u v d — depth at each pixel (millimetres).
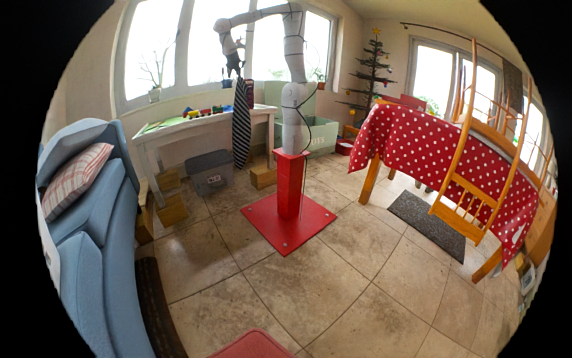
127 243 347
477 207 465
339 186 1355
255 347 244
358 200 1190
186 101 1020
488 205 365
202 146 1326
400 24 1186
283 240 852
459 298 452
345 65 1907
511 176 234
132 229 432
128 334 101
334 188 1324
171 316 409
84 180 155
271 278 674
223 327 446
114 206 349
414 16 868
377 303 564
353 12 1363
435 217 1055
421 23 922
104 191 267
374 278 679
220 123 820
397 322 465
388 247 839
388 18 1248
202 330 409
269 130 1052
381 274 694
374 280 669
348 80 2110
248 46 1149
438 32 819
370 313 528
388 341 396
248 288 618
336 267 740
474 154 430
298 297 606
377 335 433
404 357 304
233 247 794
